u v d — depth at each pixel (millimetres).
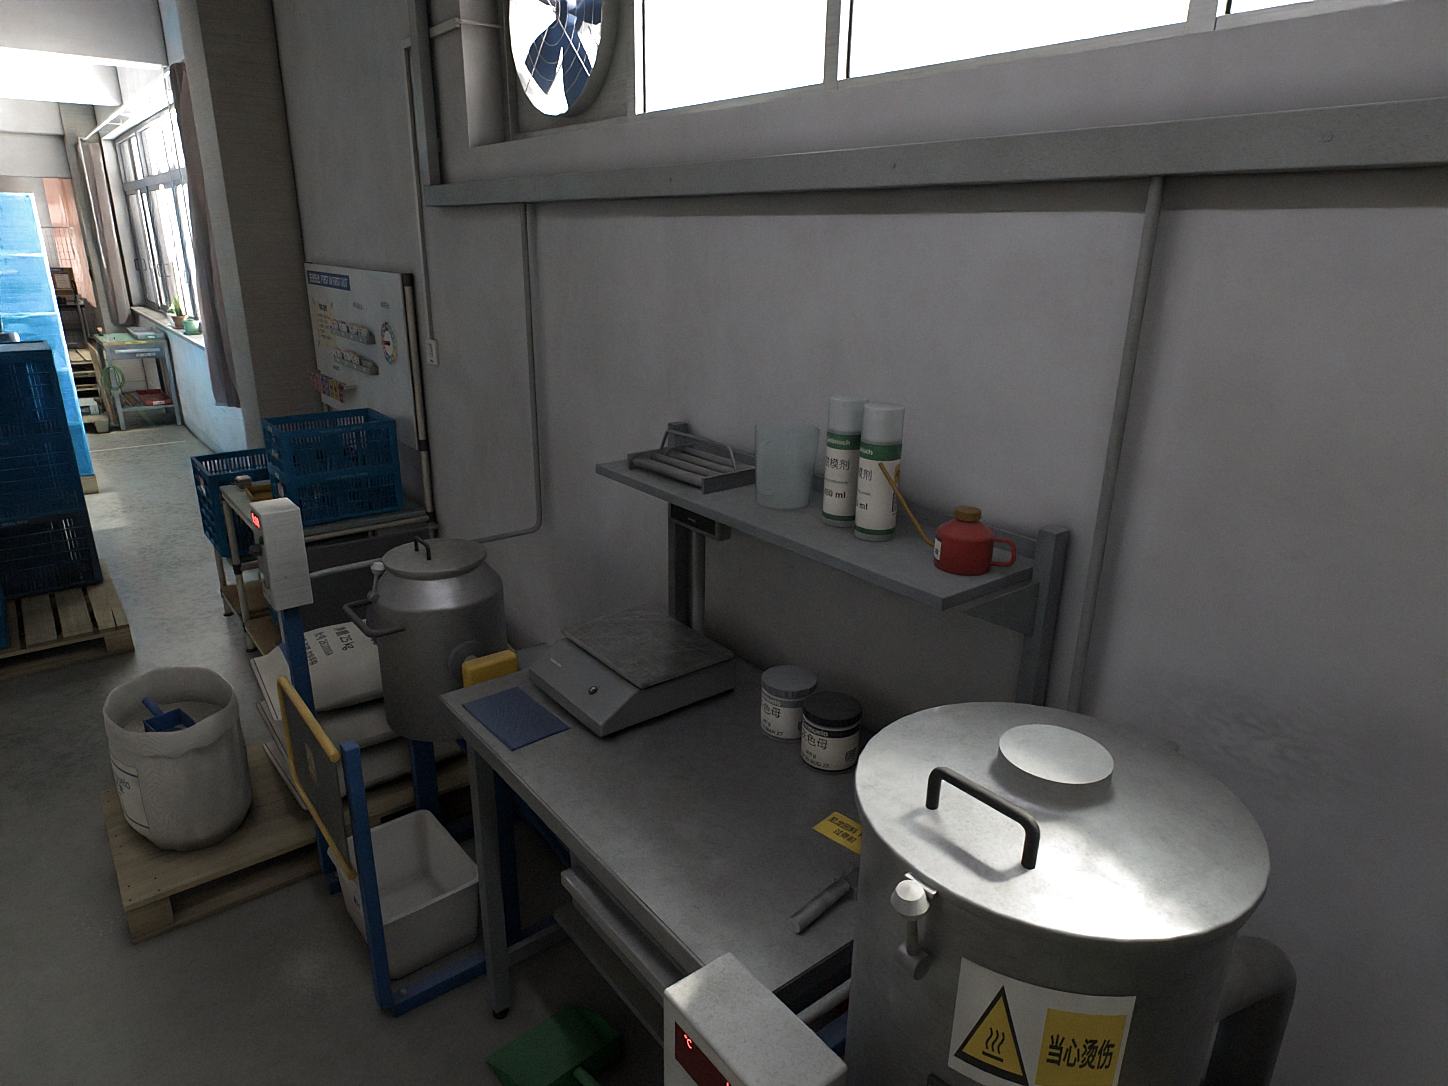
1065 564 1341
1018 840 761
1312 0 1066
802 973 1170
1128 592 1270
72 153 9217
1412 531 992
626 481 1806
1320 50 975
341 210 3662
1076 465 1296
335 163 3609
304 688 2333
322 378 4001
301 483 3154
